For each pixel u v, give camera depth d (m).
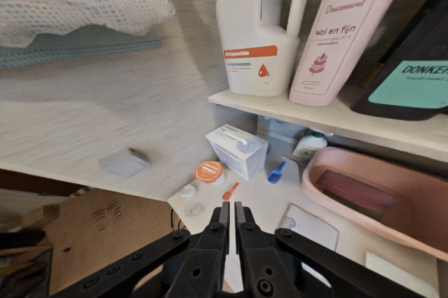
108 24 0.117
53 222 1.228
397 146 0.153
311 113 0.218
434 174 0.377
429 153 0.139
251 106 0.269
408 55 0.132
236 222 0.074
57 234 1.136
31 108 0.174
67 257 0.991
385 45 0.259
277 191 0.471
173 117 0.335
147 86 0.255
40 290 0.837
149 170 0.378
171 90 0.293
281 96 0.294
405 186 0.399
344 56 0.162
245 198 0.464
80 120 0.215
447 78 0.127
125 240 1.037
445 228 0.298
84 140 0.233
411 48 0.129
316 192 0.343
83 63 0.184
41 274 0.924
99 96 0.215
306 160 0.569
